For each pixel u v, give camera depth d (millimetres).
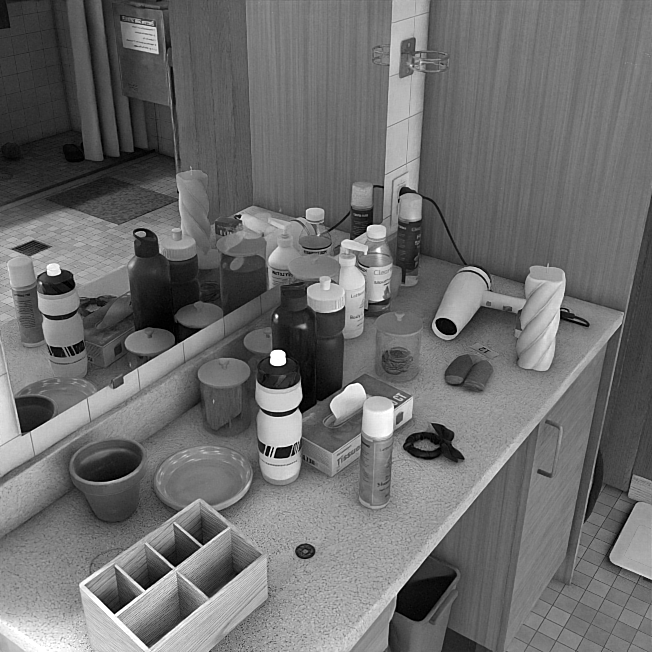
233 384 1479
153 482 1378
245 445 1508
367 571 1254
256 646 1138
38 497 1344
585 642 2211
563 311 1869
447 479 1434
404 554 1284
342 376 1625
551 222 1961
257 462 1467
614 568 2433
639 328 2446
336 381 1608
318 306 1521
